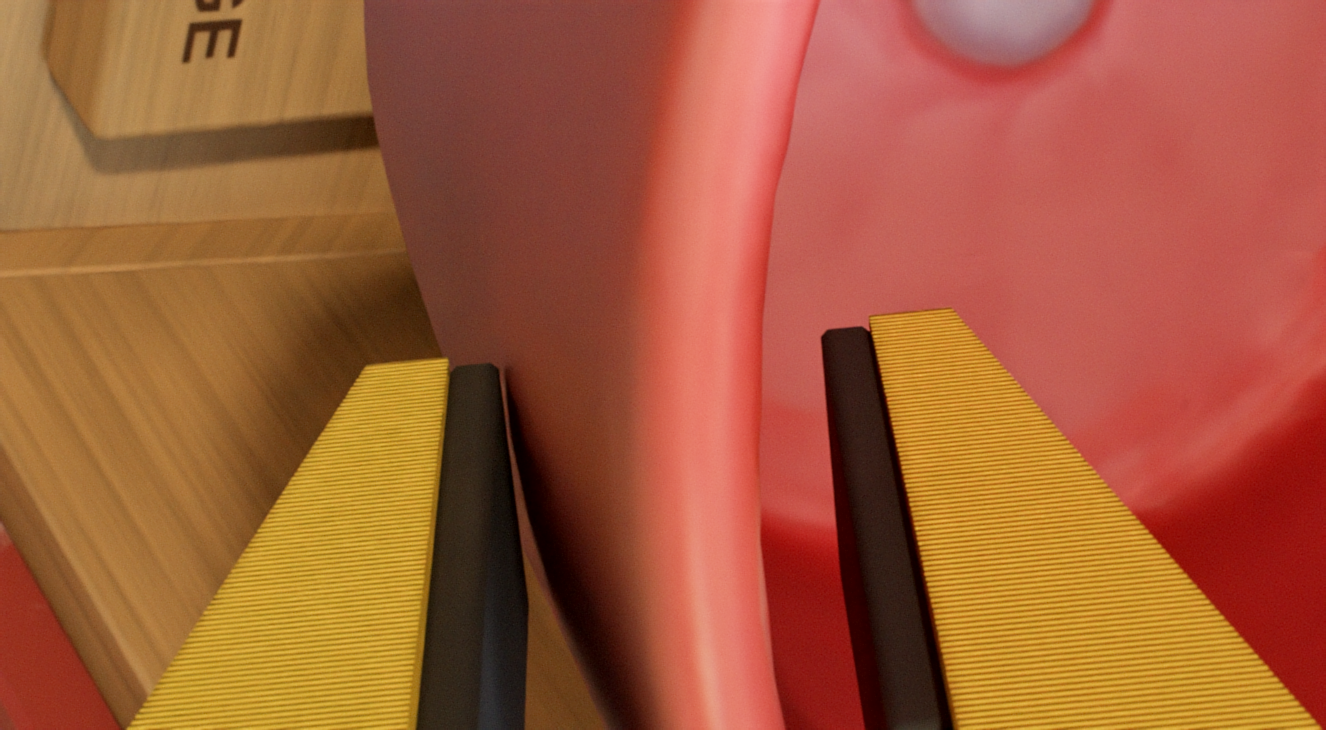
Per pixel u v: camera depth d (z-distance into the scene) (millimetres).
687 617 98
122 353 506
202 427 496
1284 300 207
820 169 193
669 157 96
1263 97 202
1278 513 203
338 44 502
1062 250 200
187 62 488
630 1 101
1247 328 206
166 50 485
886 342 125
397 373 127
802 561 197
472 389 126
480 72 130
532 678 472
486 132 128
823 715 174
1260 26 201
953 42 193
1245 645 99
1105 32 196
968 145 195
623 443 99
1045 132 197
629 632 103
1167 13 198
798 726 168
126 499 476
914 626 104
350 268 546
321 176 552
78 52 489
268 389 510
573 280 107
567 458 111
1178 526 205
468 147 133
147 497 478
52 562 467
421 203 153
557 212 110
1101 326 202
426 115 148
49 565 468
